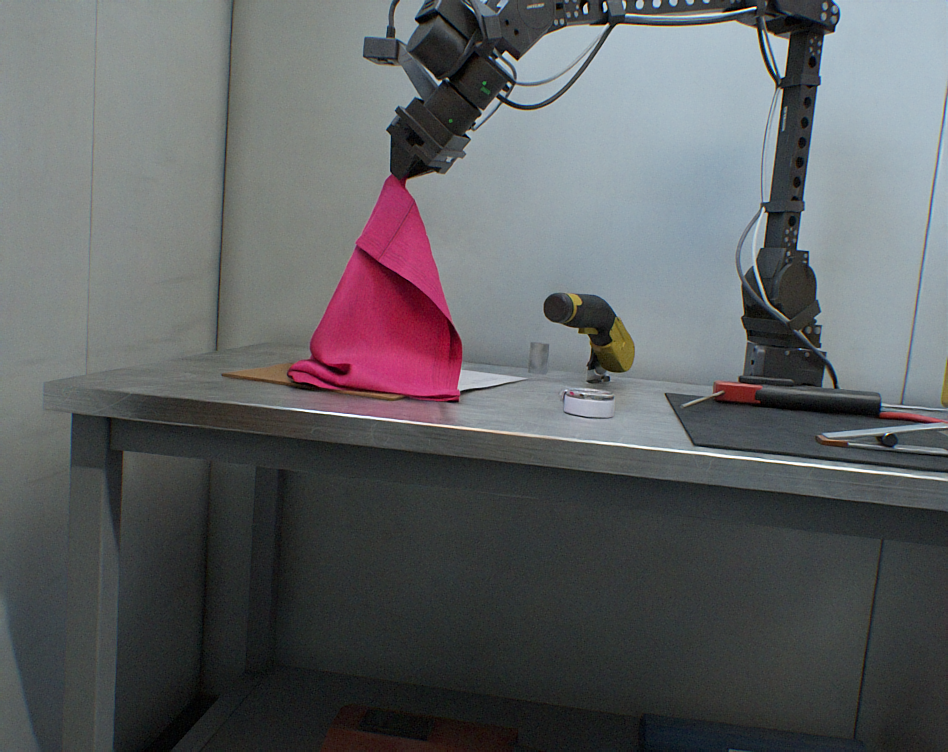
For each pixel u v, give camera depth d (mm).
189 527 1537
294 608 1604
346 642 1597
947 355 1400
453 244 1489
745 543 1477
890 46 1361
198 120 1419
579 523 1513
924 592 1446
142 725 1436
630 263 1452
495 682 1566
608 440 860
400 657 1586
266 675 1529
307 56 1488
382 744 1237
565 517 1515
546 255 1470
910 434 1047
